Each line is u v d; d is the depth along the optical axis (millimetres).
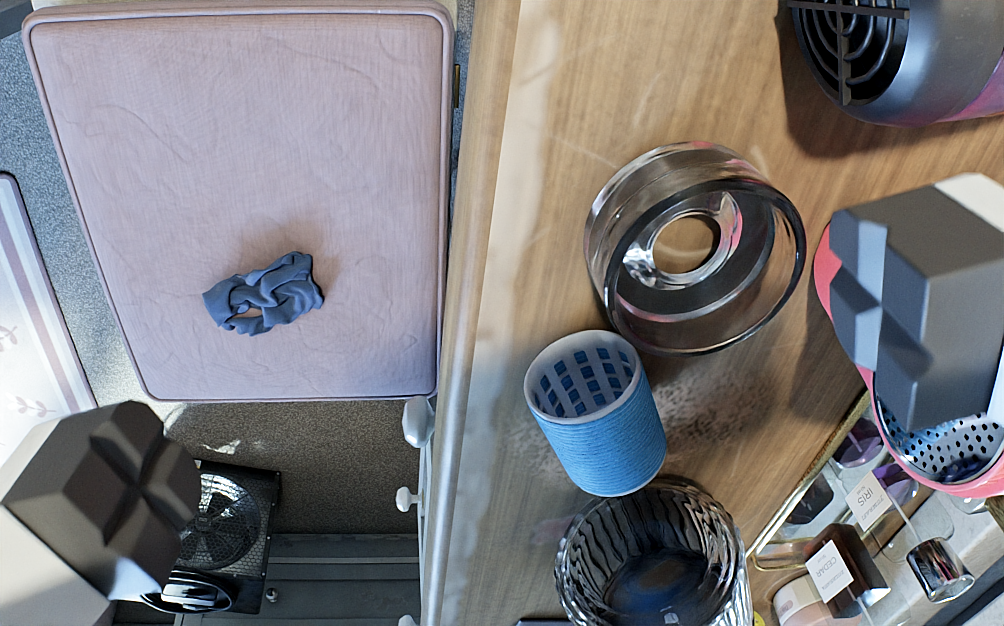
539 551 380
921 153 231
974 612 477
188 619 1367
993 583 421
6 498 57
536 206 229
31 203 946
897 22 161
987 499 265
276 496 1379
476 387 283
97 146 473
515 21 186
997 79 136
